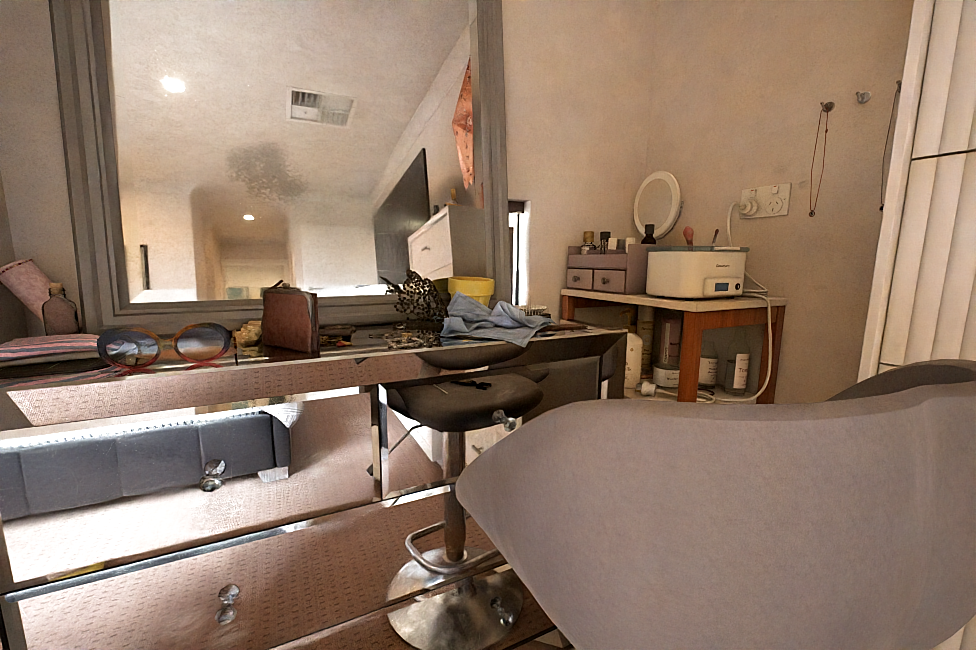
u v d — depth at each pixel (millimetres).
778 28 976
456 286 894
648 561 253
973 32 428
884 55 813
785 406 244
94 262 688
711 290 883
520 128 1132
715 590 240
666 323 1202
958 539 274
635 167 1331
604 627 280
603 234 1219
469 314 843
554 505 299
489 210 1007
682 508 243
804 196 952
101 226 692
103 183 688
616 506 262
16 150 715
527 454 326
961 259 447
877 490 238
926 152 465
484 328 825
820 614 240
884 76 815
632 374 1095
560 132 1190
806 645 243
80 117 671
